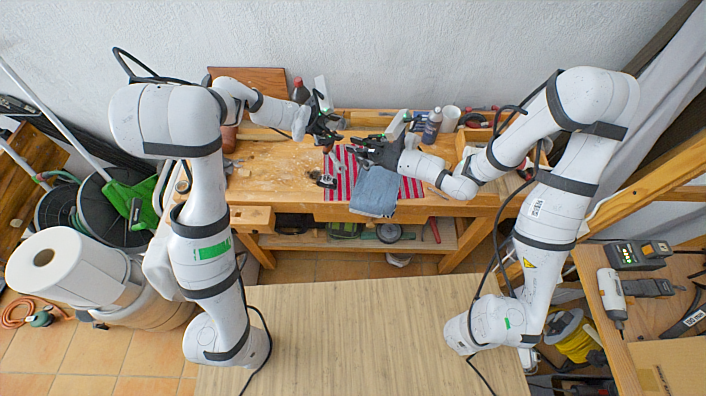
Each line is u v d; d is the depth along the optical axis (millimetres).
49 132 1470
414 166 765
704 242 996
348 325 866
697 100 993
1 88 1295
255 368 779
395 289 915
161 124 342
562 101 444
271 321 870
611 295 838
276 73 1175
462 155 1117
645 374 761
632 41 1043
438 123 1094
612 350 811
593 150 472
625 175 1119
